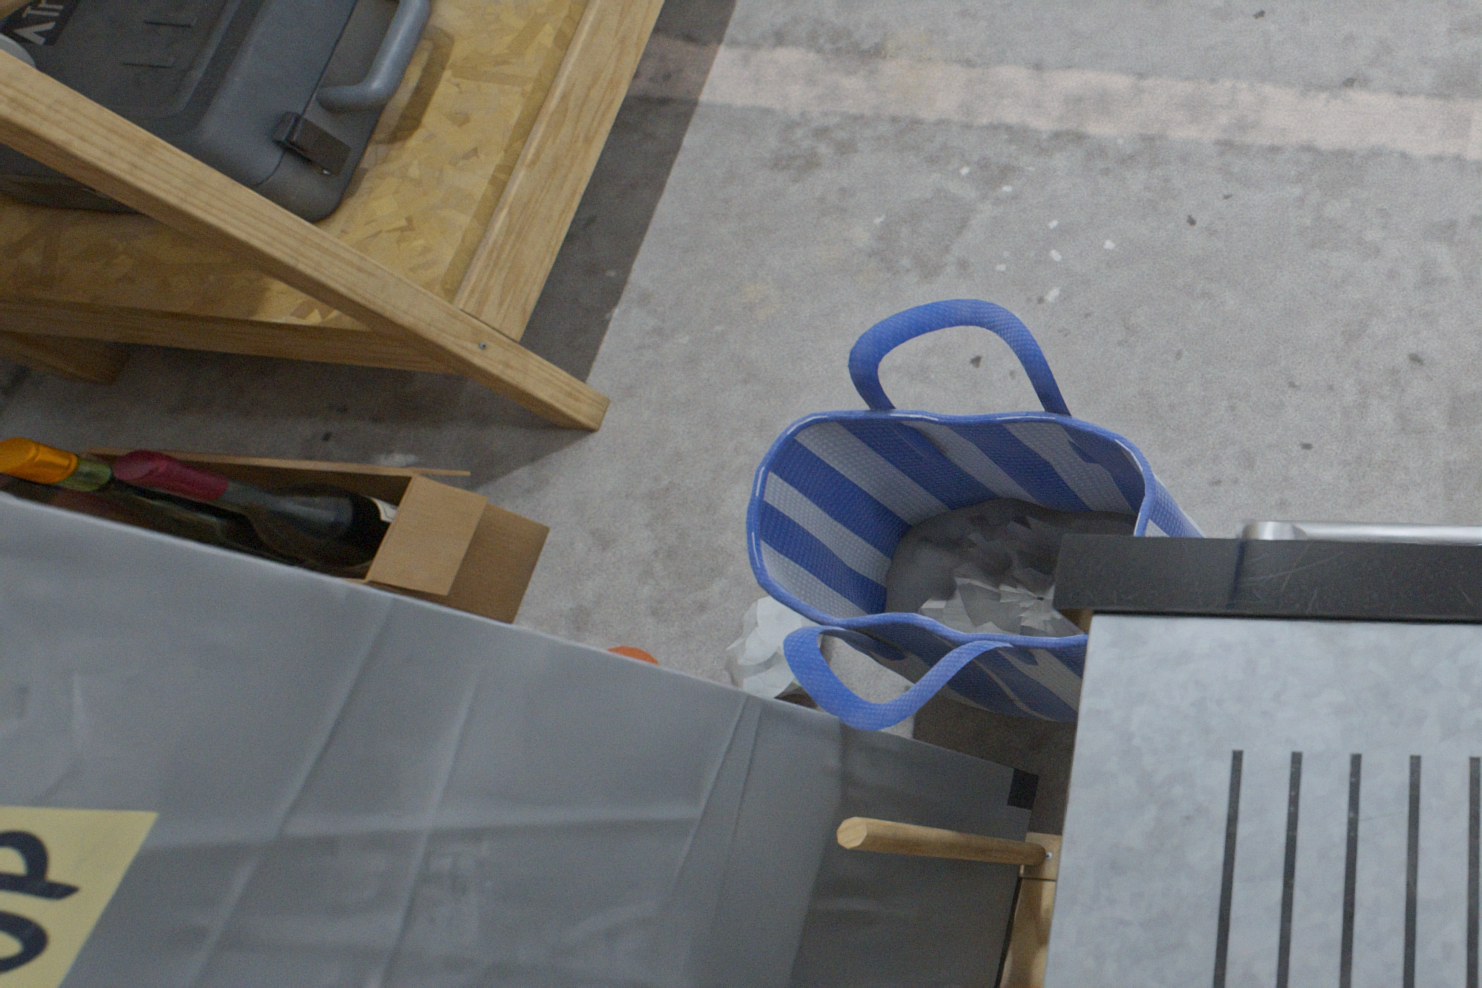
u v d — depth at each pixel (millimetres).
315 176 1078
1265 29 1452
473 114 1143
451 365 1116
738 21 1465
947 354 1290
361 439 1260
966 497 1065
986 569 1052
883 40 1453
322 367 1291
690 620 1183
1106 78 1428
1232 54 1439
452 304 1087
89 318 1102
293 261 946
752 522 810
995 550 1056
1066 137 1396
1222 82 1423
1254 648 535
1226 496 1225
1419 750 518
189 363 1294
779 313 1312
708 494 1233
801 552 884
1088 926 493
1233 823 507
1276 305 1308
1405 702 526
